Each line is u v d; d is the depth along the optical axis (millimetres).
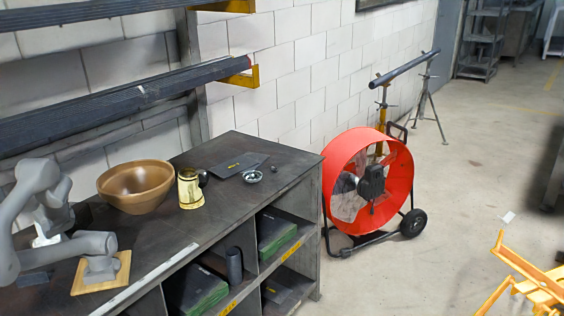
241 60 1750
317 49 2848
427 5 4397
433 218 2890
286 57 2580
